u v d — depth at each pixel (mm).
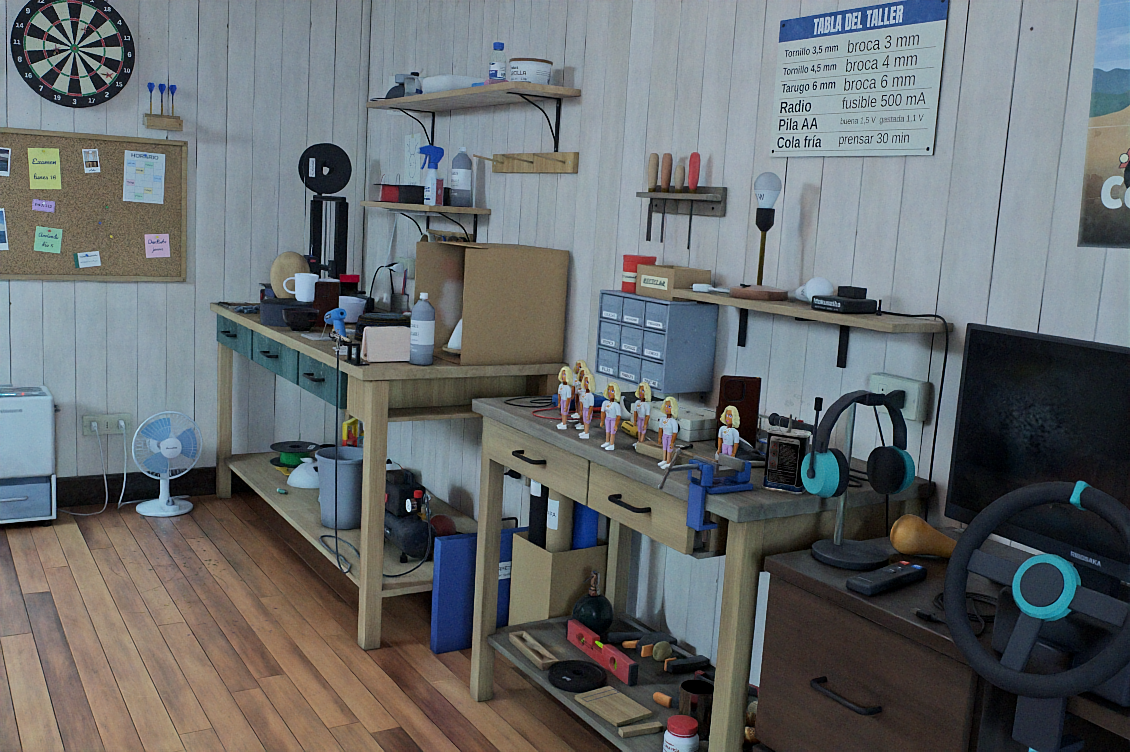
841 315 2015
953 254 1999
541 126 3276
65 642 2899
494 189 3550
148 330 4178
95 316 4068
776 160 2400
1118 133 1714
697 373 2577
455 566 2969
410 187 3665
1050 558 1254
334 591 3408
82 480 4119
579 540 2947
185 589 3342
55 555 3567
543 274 3102
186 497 4326
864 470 2105
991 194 1925
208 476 4376
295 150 4367
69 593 3246
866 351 2189
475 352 3022
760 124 2440
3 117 3796
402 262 4133
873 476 1750
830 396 2279
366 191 4535
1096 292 1757
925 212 2051
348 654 2945
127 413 4174
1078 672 1169
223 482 4346
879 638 1535
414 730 2544
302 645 2985
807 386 2336
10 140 3808
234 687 2703
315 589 3415
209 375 4332
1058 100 1805
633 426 2287
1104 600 1190
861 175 2187
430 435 4044
